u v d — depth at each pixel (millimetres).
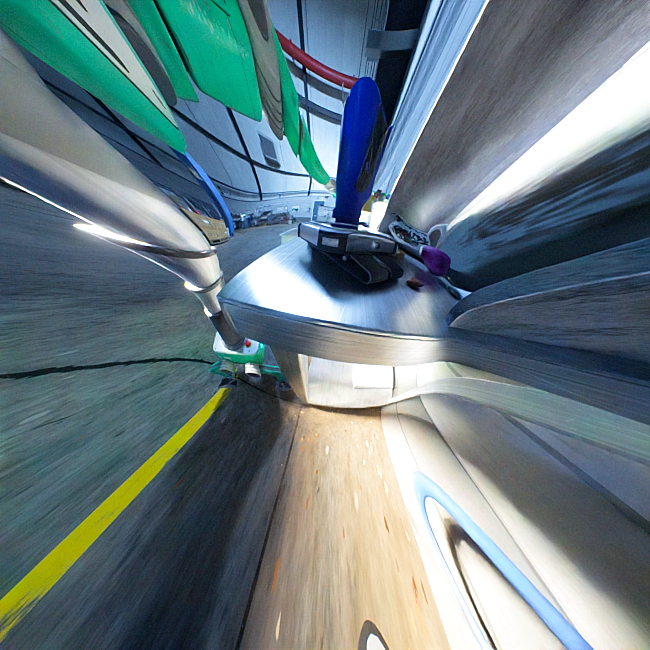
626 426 177
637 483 208
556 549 249
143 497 430
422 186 270
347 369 724
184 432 482
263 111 396
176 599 374
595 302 56
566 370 70
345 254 110
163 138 235
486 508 287
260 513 397
